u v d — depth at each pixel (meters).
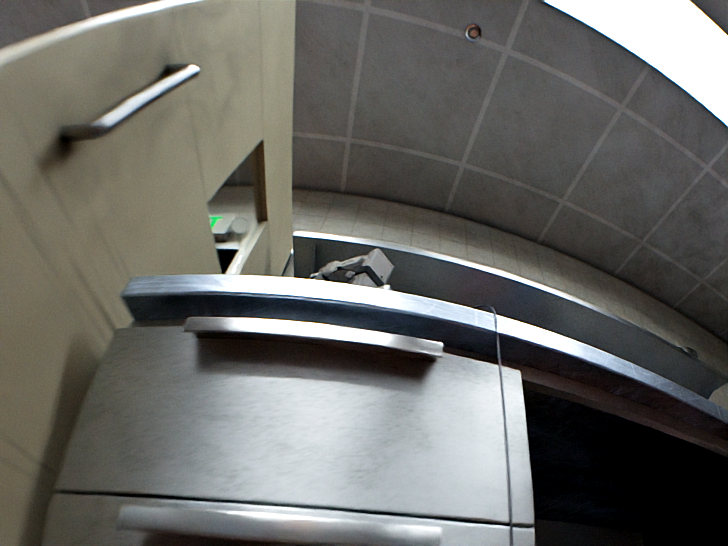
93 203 0.223
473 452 0.396
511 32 0.627
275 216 0.877
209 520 0.273
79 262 0.245
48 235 0.186
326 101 0.908
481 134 1.102
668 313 1.999
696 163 1.014
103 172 0.212
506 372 0.438
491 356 0.466
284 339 0.357
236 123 0.422
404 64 0.772
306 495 0.334
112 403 0.291
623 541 1.335
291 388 0.353
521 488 0.403
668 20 0.451
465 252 1.515
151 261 0.386
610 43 0.602
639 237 1.561
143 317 0.333
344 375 0.373
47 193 0.160
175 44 0.183
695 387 1.585
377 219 1.421
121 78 0.155
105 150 0.196
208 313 0.354
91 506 0.268
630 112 0.869
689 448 0.671
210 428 0.320
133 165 0.250
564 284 1.677
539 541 1.220
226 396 0.331
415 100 0.939
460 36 0.656
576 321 1.290
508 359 0.470
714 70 0.562
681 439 0.639
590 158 1.150
